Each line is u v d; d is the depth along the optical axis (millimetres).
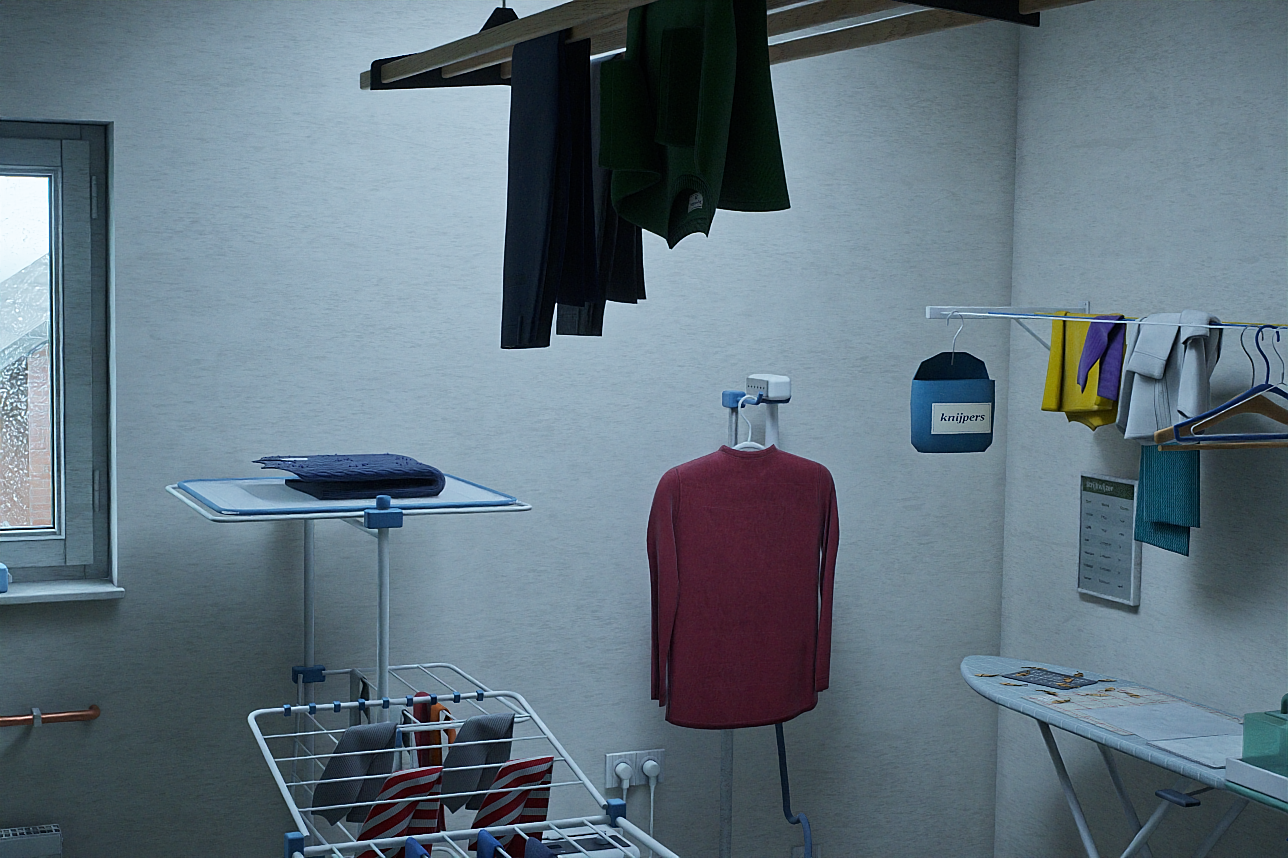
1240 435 3402
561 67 2277
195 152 4020
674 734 4579
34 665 3975
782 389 4419
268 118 4075
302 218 4121
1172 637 4298
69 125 4029
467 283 4281
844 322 4671
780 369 4612
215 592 4112
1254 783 3363
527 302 2346
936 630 4850
